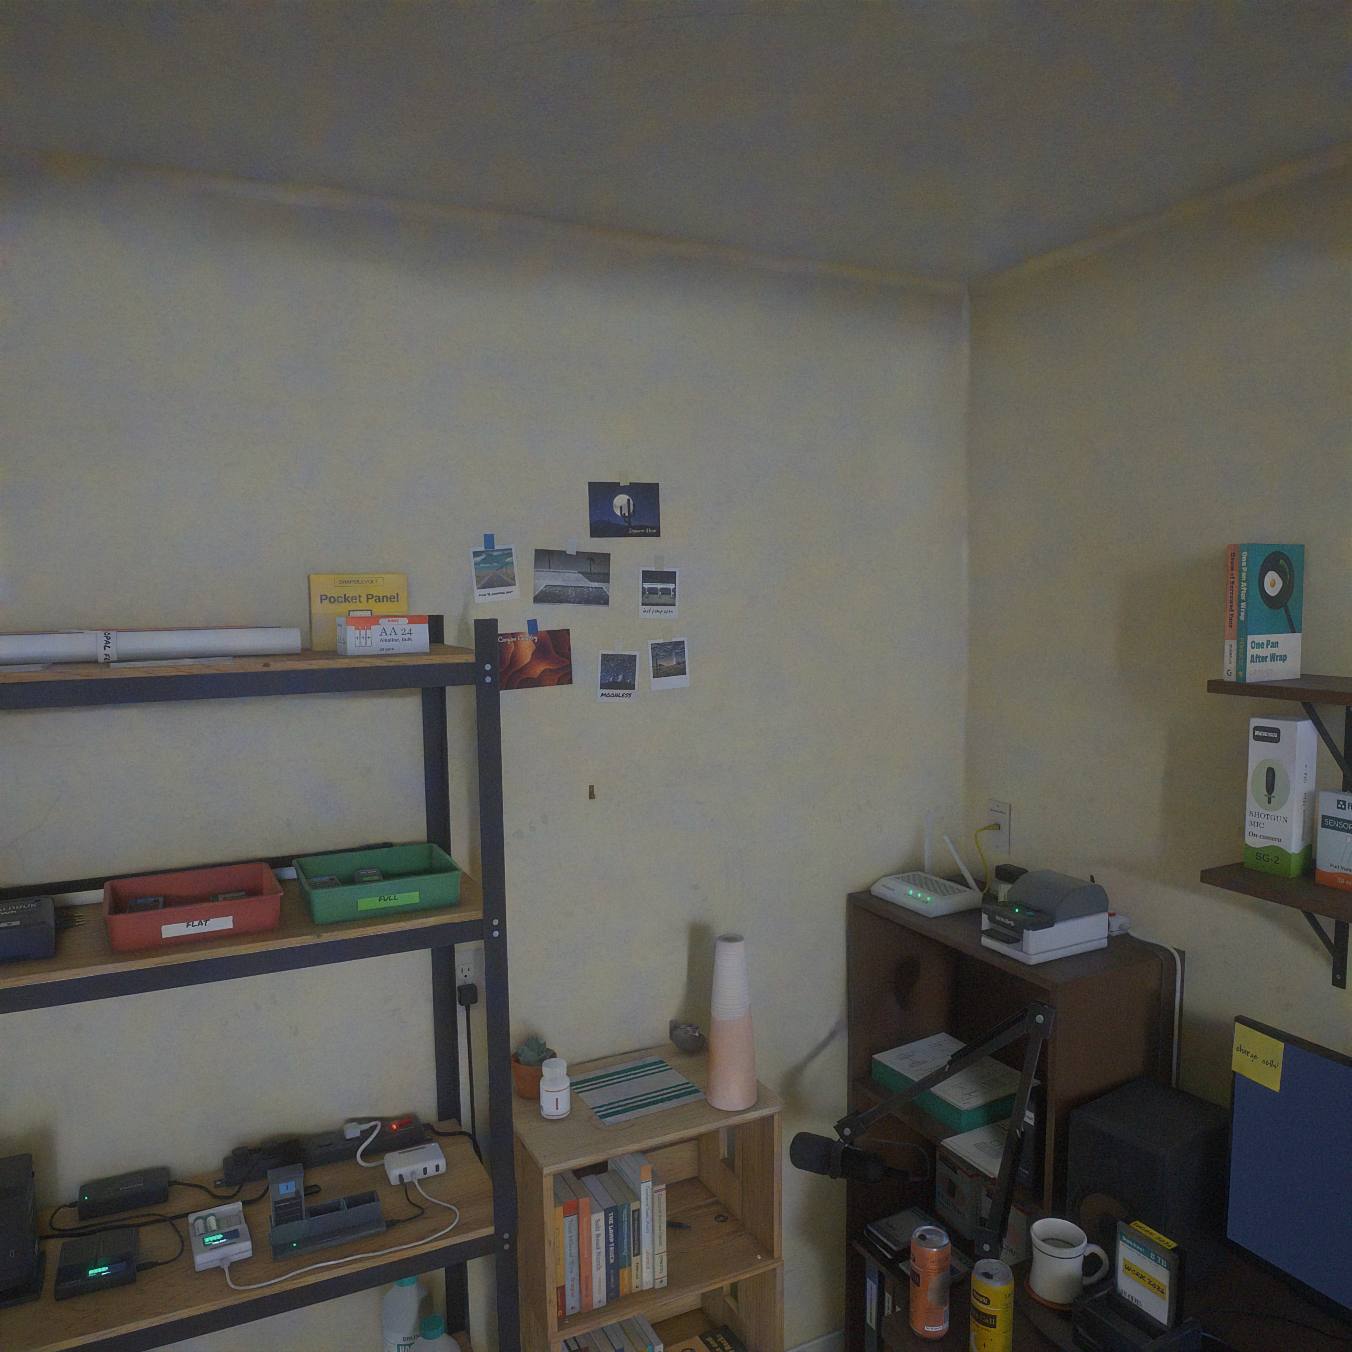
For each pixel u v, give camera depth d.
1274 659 1.560
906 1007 2.338
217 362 1.658
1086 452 2.040
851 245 2.024
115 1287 1.423
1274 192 1.660
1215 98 1.399
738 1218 1.983
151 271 1.606
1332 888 1.495
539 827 1.959
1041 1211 1.788
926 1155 1.683
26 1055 1.605
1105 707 2.031
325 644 1.620
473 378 1.843
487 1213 1.603
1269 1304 1.579
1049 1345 1.509
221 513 1.677
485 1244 1.566
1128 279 1.927
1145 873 1.963
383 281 1.762
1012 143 1.551
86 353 1.575
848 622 2.237
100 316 1.579
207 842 1.703
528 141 1.530
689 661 2.074
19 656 1.358
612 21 1.203
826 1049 2.294
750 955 2.188
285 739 1.746
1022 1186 1.857
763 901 2.192
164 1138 1.703
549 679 1.946
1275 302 1.671
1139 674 1.955
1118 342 1.956
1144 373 1.908
